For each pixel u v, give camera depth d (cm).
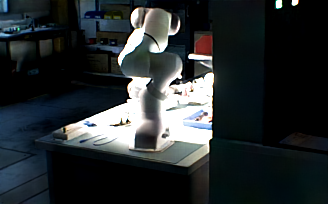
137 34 274.4
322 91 252.0
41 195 381.6
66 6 796.9
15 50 742.4
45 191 388.6
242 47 193.8
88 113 598.8
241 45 193.8
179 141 241.4
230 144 201.5
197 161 218.8
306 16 311.9
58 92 702.6
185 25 675.1
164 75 228.7
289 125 220.1
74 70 813.4
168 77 229.6
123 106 303.5
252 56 192.8
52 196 251.0
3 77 679.9
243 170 202.0
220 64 199.2
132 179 233.7
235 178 204.2
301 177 192.0
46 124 558.0
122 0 771.3
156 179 228.0
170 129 259.4
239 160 201.9
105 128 262.2
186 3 668.0
